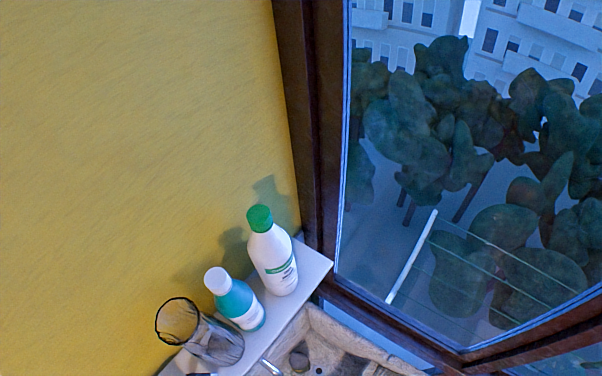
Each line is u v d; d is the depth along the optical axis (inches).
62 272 8.52
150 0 6.82
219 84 11.28
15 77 4.68
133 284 12.19
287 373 44.19
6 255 6.23
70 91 6.35
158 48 8.12
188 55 9.27
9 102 4.84
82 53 6.06
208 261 16.79
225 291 13.38
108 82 7.29
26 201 6.44
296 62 12.84
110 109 7.84
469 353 23.24
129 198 10.17
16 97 4.97
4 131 5.05
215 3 8.81
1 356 6.51
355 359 44.44
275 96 14.78
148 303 13.65
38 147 6.21
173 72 9.16
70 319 9.45
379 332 33.10
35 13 4.24
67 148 7.11
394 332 30.42
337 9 9.89
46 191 6.99
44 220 7.25
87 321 10.35
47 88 5.67
